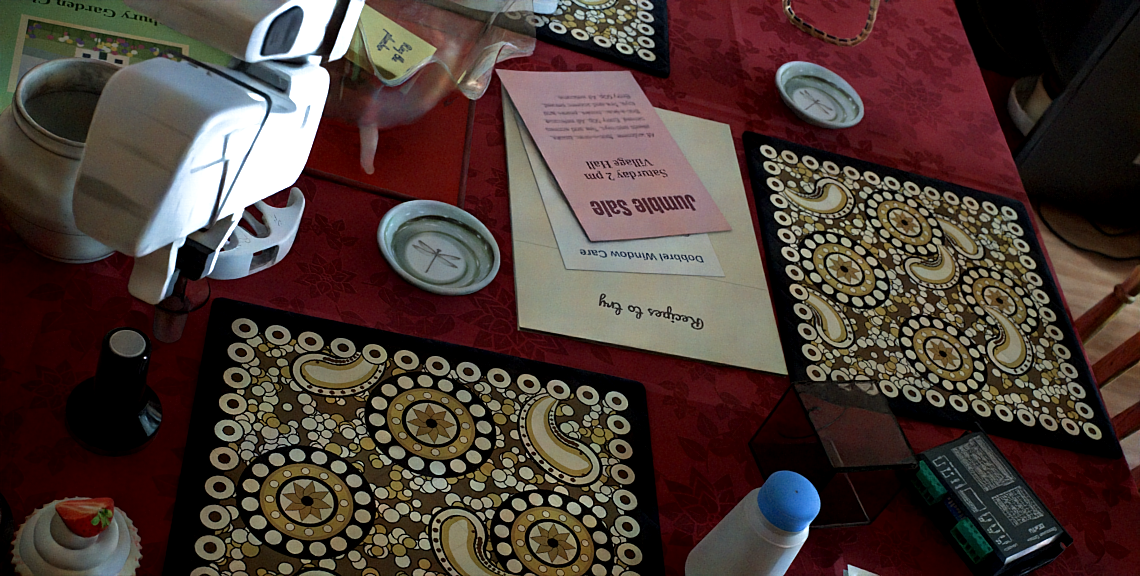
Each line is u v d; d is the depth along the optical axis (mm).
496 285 1076
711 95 1355
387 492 907
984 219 1366
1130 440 2445
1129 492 1169
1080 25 2614
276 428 910
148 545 827
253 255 1011
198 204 653
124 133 599
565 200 1165
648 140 1260
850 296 1211
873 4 1451
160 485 857
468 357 1009
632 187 1206
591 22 1362
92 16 1095
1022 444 1163
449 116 1189
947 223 1339
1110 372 1451
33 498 822
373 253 1054
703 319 1125
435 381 984
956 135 1463
